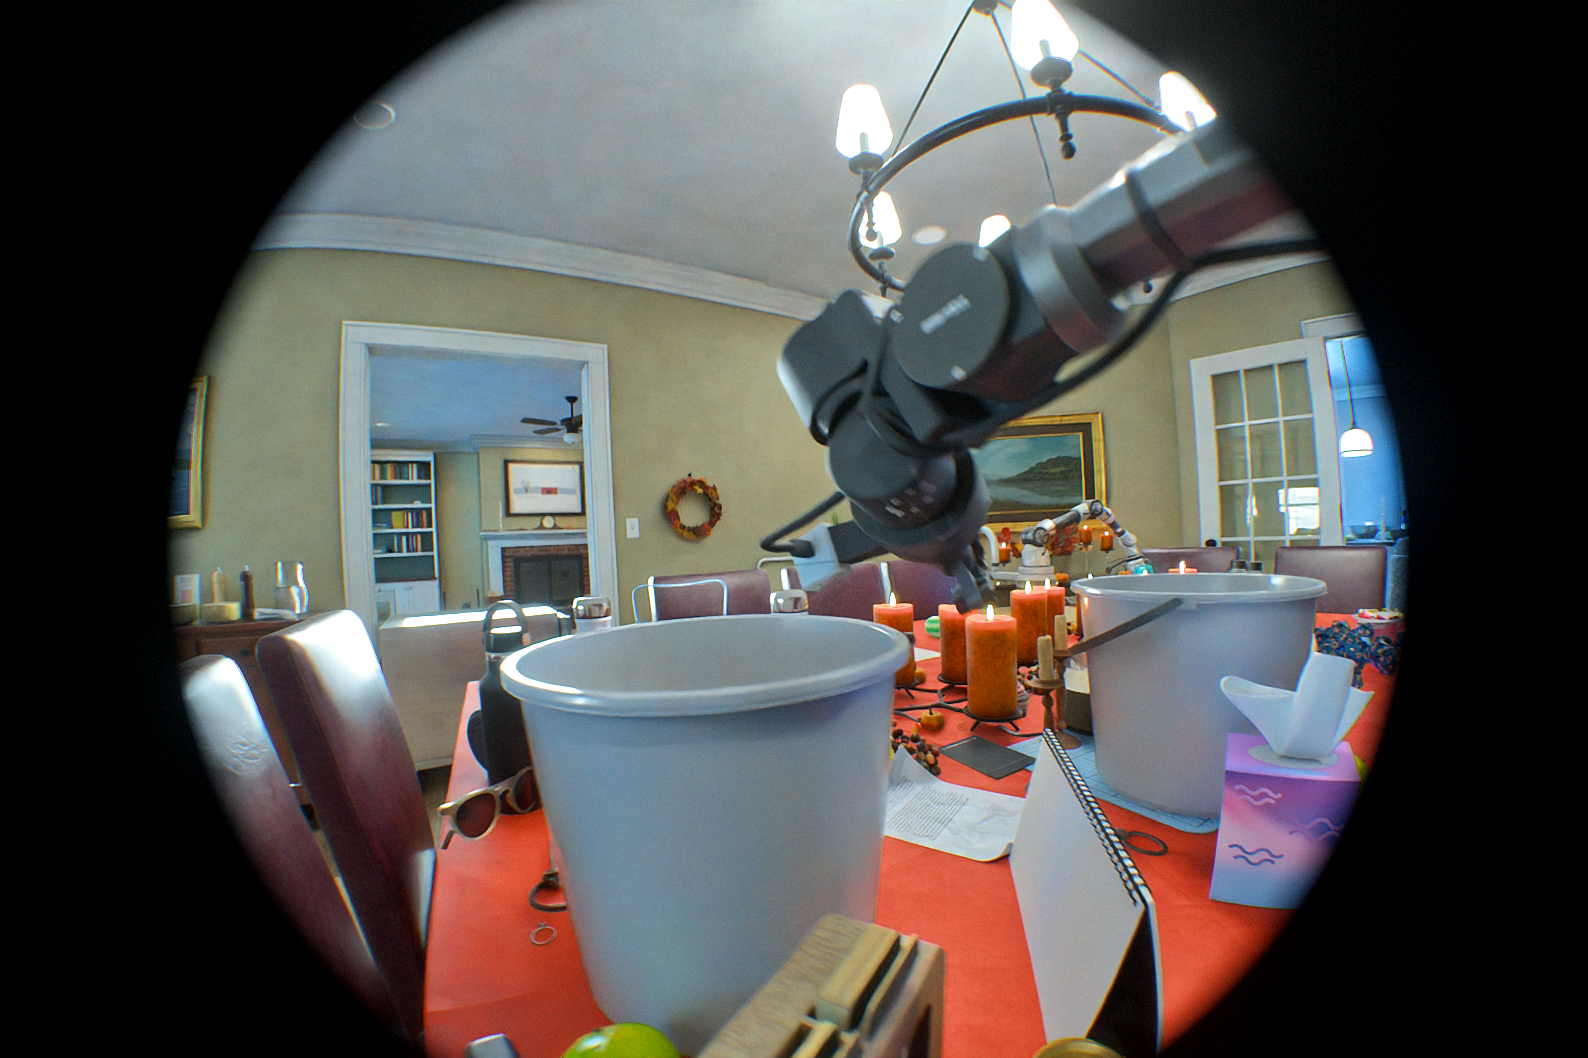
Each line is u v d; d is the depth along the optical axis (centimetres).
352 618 90.8
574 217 250.7
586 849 28.4
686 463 320.9
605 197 237.3
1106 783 61.6
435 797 225.0
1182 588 70.5
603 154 207.4
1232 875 37.5
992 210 259.4
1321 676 35.9
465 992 33.1
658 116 188.7
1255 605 47.0
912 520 28.4
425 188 211.5
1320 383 257.8
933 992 20.7
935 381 21.1
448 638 233.5
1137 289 335.0
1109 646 57.9
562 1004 33.1
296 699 61.0
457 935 39.3
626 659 47.7
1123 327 18.6
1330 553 162.6
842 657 46.6
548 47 148.2
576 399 566.7
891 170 103.1
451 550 741.7
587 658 44.6
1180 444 337.2
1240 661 48.0
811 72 171.0
